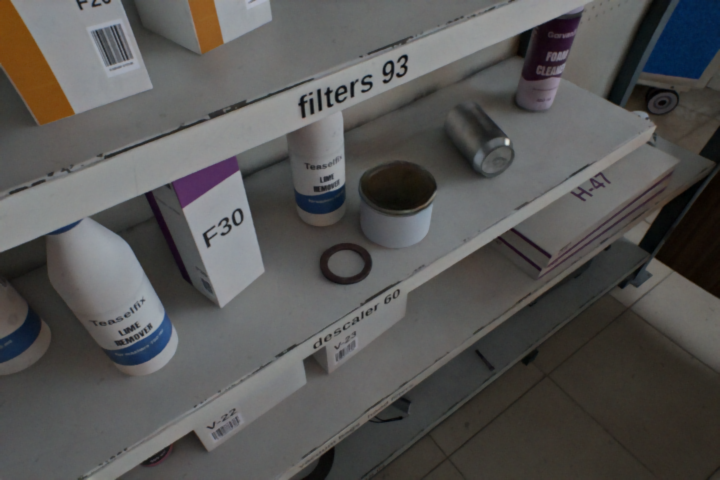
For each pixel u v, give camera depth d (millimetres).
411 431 1197
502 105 879
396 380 899
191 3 341
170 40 385
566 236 1003
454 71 918
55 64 295
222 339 575
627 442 1325
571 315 1407
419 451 1321
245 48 374
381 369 914
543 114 857
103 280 430
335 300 607
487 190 733
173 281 633
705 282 1484
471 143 729
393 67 381
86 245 414
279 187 749
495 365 1307
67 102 311
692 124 2246
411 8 413
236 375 544
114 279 436
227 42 380
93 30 296
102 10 292
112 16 297
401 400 1199
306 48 372
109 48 307
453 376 1289
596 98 885
